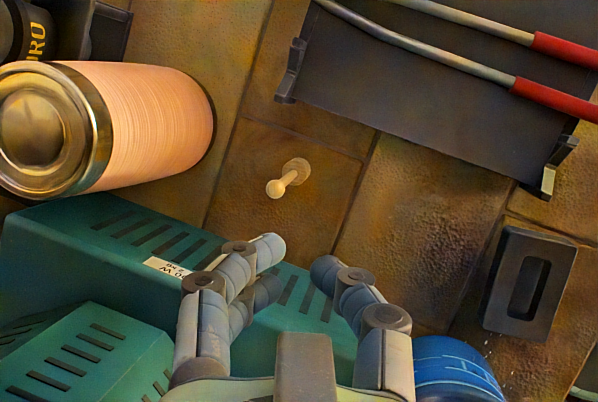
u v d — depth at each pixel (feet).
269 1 1.326
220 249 1.316
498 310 1.314
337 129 1.362
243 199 1.444
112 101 0.904
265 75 1.362
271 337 1.058
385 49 1.184
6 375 0.799
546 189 1.153
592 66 1.094
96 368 0.886
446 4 1.144
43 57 1.202
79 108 0.841
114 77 0.961
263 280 0.823
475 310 1.407
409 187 1.364
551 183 1.162
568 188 1.301
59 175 0.871
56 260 1.101
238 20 1.344
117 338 0.986
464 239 1.370
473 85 1.170
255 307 0.793
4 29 1.014
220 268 0.690
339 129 1.361
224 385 0.462
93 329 0.987
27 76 0.843
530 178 1.193
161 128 1.058
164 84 1.132
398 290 1.428
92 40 1.396
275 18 1.328
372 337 0.635
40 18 1.169
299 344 0.419
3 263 1.123
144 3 1.373
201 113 1.269
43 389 0.798
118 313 1.068
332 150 1.382
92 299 1.107
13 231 1.102
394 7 1.162
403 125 1.213
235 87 1.382
